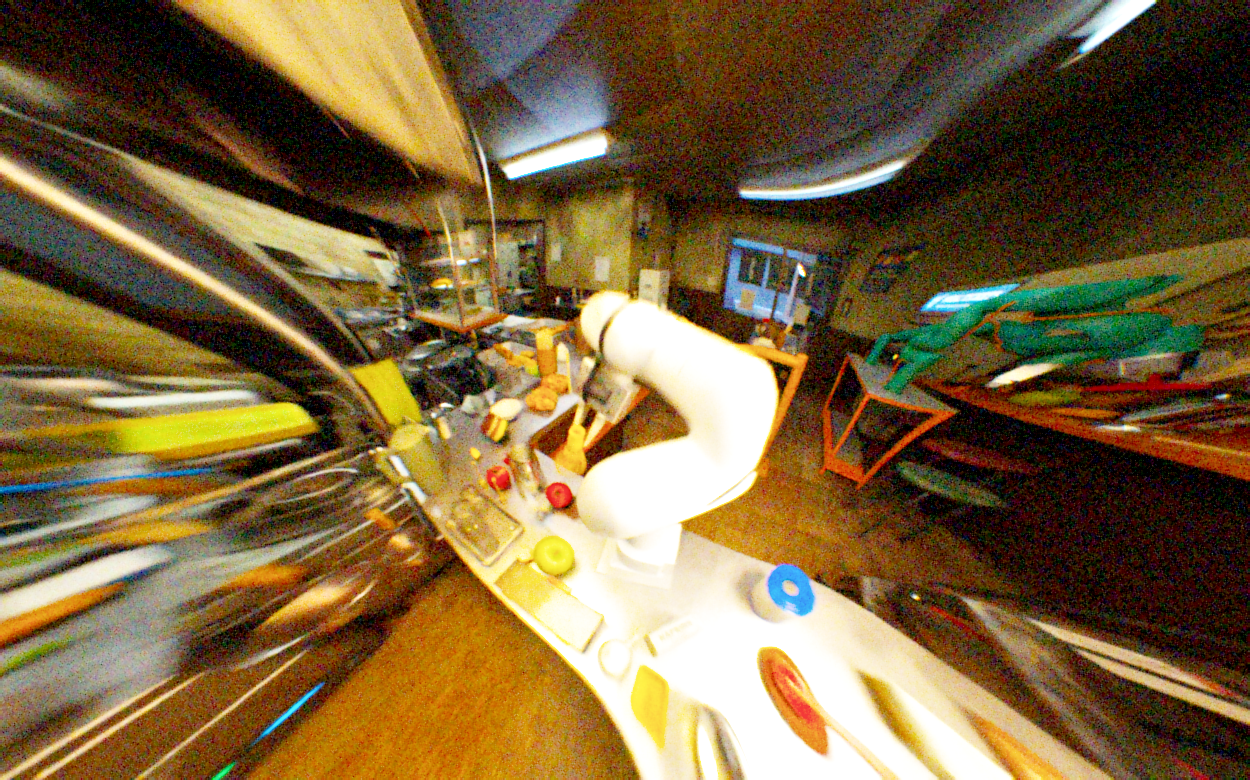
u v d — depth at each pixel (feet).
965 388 5.323
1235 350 4.658
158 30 2.613
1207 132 6.199
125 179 7.689
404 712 2.854
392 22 1.170
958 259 7.124
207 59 2.461
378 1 1.151
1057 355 4.200
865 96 3.896
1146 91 6.107
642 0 2.756
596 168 6.236
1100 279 5.194
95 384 4.458
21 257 5.230
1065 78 4.951
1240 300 4.897
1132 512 4.382
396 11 1.179
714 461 0.729
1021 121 5.609
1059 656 2.646
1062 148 6.401
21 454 3.718
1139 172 6.374
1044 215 6.663
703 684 1.180
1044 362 4.232
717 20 2.870
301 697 2.733
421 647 3.168
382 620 3.231
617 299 0.980
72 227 7.791
